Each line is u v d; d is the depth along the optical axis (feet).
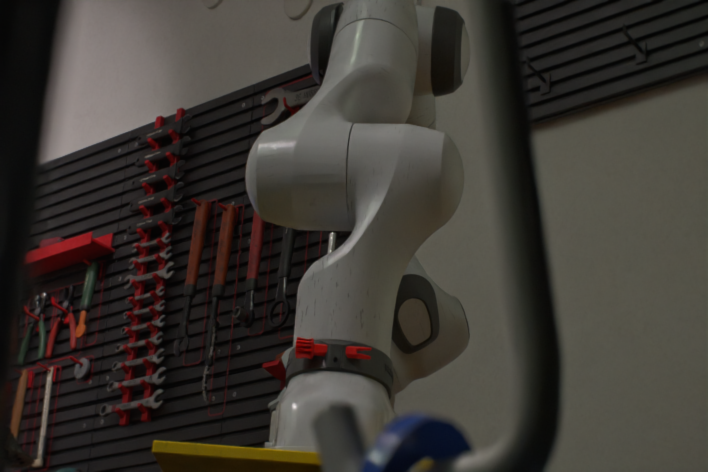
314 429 0.879
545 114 9.802
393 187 5.798
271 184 5.919
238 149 11.671
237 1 12.365
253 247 11.072
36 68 0.288
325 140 5.908
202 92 12.327
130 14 13.293
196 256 11.463
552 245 9.589
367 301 5.696
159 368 11.434
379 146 5.860
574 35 9.834
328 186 5.869
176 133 12.144
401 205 5.796
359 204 5.836
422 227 5.857
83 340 12.231
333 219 5.934
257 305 11.074
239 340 11.091
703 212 8.945
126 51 13.171
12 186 0.279
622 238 9.262
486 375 9.636
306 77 11.394
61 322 12.450
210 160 11.850
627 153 9.417
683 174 9.108
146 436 11.447
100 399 11.895
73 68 13.630
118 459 11.537
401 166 5.819
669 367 8.797
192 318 11.454
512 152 0.835
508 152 0.835
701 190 8.996
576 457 9.029
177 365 11.411
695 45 9.198
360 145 5.874
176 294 11.653
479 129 10.268
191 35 12.635
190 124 12.140
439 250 10.188
